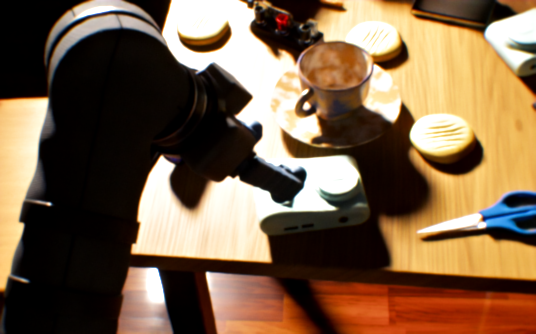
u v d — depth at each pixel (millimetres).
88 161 513
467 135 908
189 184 906
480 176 886
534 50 963
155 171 921
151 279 1720
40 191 517
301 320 1634
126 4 554
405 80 990
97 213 511
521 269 807
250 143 631
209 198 891
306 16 1080
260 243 848
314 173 859
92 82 516
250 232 858
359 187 844
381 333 1604
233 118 632
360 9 1082
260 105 978
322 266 825
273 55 1034
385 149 920
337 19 1072
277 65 1022
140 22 531
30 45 2240
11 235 1246
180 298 979
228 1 1111
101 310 516
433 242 835
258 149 933
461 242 832
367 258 827
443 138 906
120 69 518
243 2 1070
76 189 509
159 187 906
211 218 873
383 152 918
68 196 510
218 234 859
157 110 540
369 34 1029
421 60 1011
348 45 935
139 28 517
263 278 1704
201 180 908
